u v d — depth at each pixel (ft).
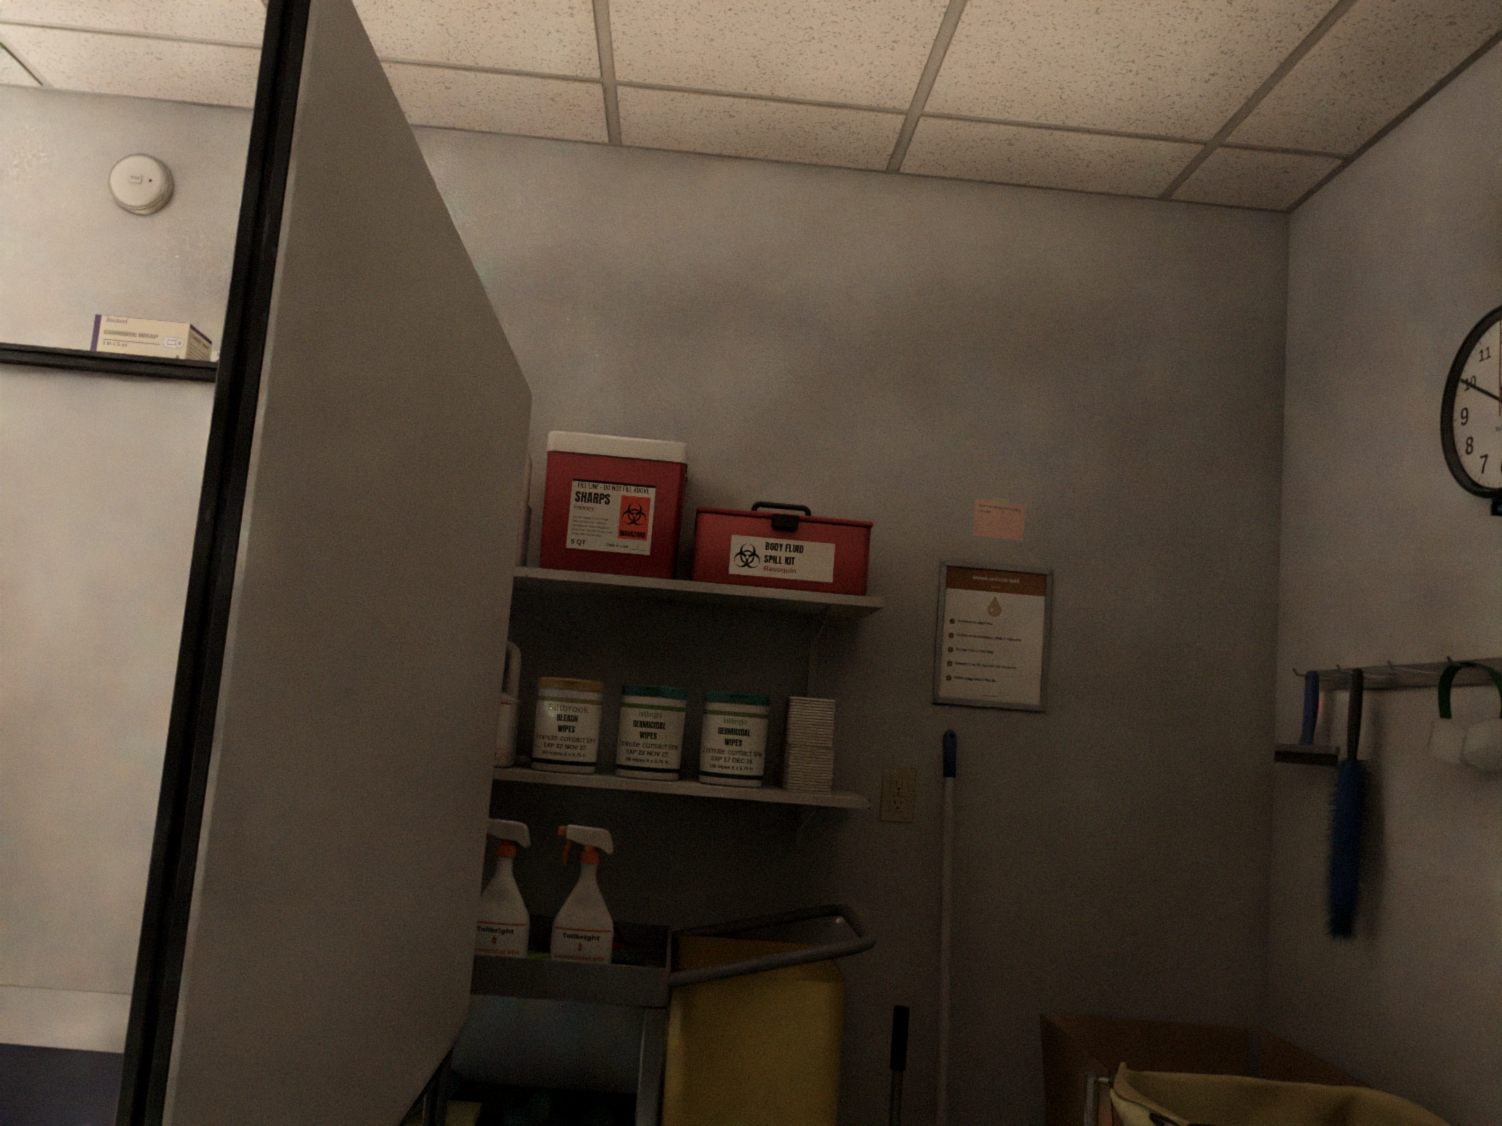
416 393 4.340
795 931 8.674
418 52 8.125
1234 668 9.042
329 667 3.567
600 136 9.104
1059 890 8.794
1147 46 7.366
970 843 8.803
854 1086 8.570
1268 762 8.973
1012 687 8.935
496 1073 8.468
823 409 9.124
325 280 3.222
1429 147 7.673
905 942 8.701
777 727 8.835
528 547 8.901
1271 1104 6.941
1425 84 7.526
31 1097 4.996
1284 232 9.458
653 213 9.239
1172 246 9.402
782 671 8.883
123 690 6.925
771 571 8.073
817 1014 7.193
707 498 9.005
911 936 8.707
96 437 7.084
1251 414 9.276
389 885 4.592
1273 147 8.491
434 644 5.030
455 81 8.468
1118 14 7.070
